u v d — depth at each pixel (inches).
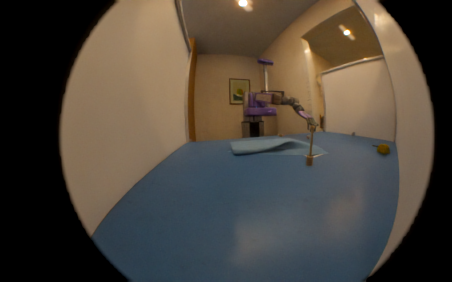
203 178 8.77
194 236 3.06
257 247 2.76
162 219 3.47
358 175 6.02
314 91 41.70
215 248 2.63
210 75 77.44
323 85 38.06
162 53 9.64
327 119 39.35
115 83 3.28
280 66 59.77
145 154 8.37
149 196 4.92
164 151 13.35
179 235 2.87
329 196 5.05
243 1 24.22
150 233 2.23
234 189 7.30
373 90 16.47
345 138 22.89
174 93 17.61
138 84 6.51
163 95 12.97
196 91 75.92
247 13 33.48
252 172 10.03
